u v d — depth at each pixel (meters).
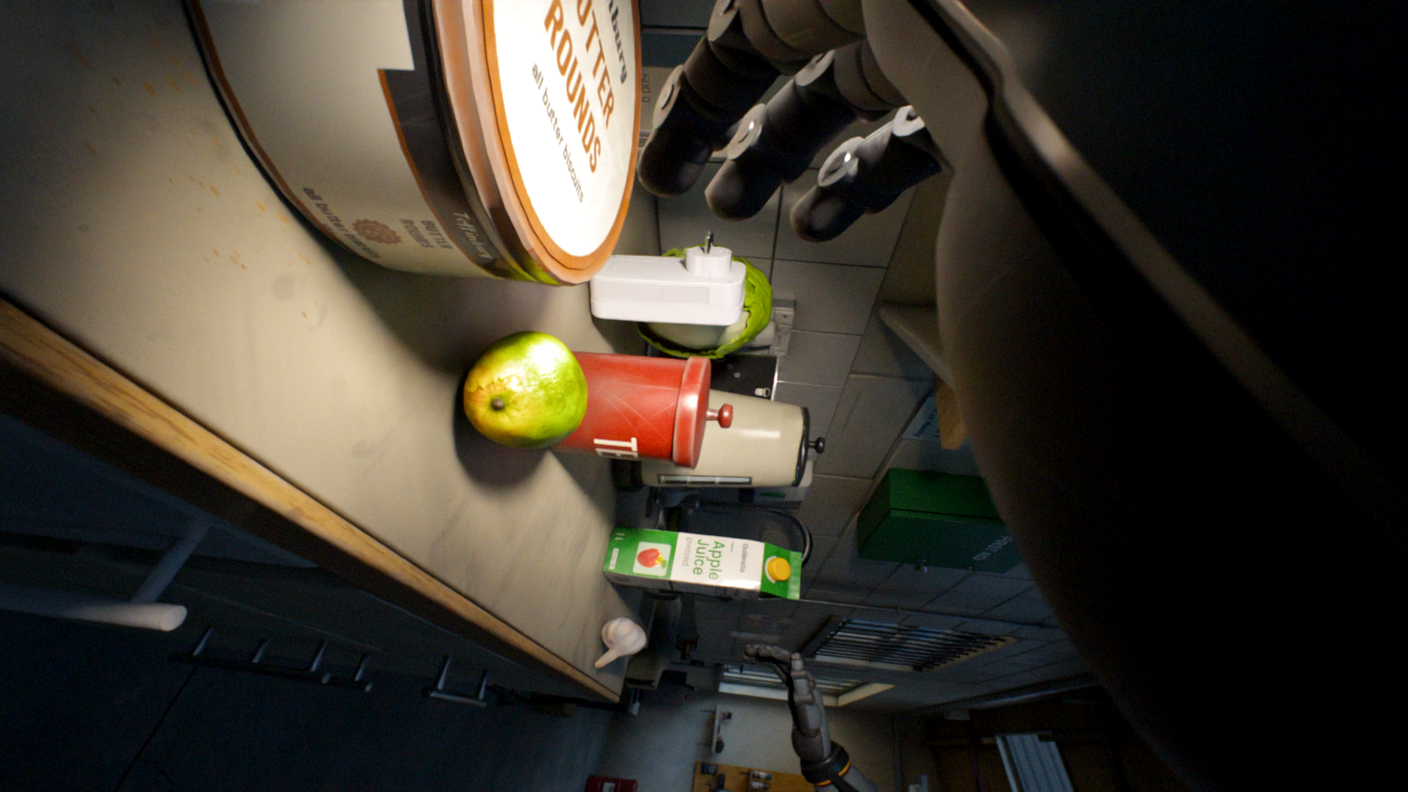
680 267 0.524
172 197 0.150
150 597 0.263
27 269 0.123
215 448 0.172
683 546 0.735
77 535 0.304
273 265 0.184
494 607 0.397
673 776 6.123
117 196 0.138
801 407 0.740
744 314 0.614
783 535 1.802
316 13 0.143
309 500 0.214
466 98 0.149
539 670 0.607
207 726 1.270
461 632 0.417
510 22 0.159
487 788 2.975
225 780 1.337
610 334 0.616
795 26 0.089
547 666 0.557
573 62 0.208
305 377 0.203
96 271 0.136
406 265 0.223
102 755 1.055
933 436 1.178
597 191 0.257
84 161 0.130
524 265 0.206
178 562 0.274
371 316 0.234
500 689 2.784
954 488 1.285
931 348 0.807
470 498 0.342
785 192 0.713
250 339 0.179
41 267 0.125
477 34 0.143
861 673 4.066
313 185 0.176
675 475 0.711
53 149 0.124
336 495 0.227
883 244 0.764
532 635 0.485
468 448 0.332
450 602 0.333
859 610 2.504
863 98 0.113
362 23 0.143
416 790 2.237
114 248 0.139
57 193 0.126
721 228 0.775
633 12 0.274
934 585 2.068
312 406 0.209
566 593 0.572
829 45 0.092
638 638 0.747
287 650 0.849
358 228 0.193
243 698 1.357
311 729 1.603
